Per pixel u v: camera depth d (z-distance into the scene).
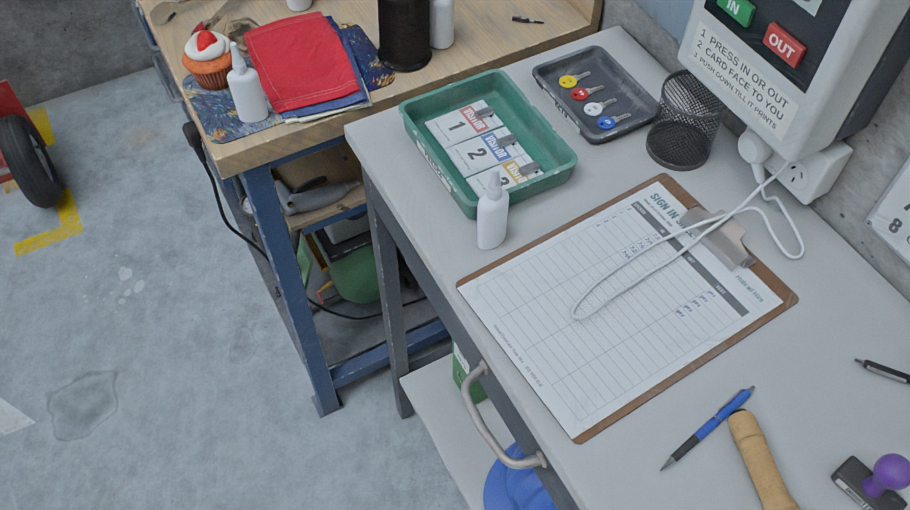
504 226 0.864
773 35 0.710
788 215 0.882
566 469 0.728
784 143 0.762
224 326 1.876
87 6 2.193
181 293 1.933
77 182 2.151
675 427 0.754
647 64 1.074
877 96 0.754
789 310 0.835
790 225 0.905
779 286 0.850
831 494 0.715
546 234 0.891
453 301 0.846
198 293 1.933
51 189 1.977
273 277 1.795
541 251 0.876
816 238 0.894
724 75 0.800
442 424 1.498
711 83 0.824
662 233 0.892
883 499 0.694
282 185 1.283
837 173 0.855
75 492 1.631
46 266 1.979
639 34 1.097
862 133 0.814
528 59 1.079
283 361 1.820
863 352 0.804
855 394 0.776
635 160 0.965
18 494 1.627
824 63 0.678
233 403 1.756
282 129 1.022
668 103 0.889
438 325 1.727
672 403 0.769
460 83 0.990
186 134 1.137
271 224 1.166
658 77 1.058
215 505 1.617
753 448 0.715
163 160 2.202
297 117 1.017
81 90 2.375
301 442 1.701
